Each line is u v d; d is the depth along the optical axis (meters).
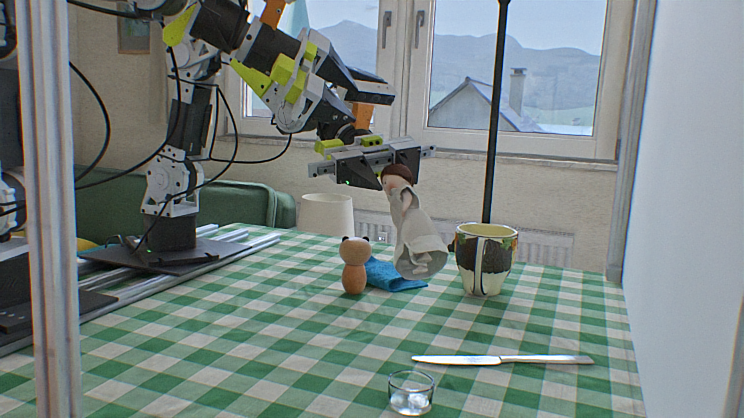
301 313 0.887
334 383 0.671
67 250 0.367
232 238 1.301
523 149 2.285
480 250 0.950
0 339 0.688
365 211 2.471
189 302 0.913
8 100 0.734
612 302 1.007
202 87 1.061
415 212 0.725
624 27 2.096
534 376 0.712
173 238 1.074
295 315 0.878
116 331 0.790
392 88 0.872
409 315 0.899
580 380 0.707
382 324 0.858
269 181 2.697
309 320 0.860
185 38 0.986
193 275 1.037
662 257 0.638
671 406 0.494
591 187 2.187
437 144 2.409
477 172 2.337
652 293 0.685
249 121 2.723
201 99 1.039
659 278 0.643
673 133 0.660
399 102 2.466
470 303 0.968
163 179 1.046
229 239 1.291
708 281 0.410
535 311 0.943
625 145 1.115
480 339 0.818
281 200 2.420
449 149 2.416
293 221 2.484
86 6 0.736
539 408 0.636
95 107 3.017
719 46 0.462
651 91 0.966
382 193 2.500
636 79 1.099
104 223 2.590
